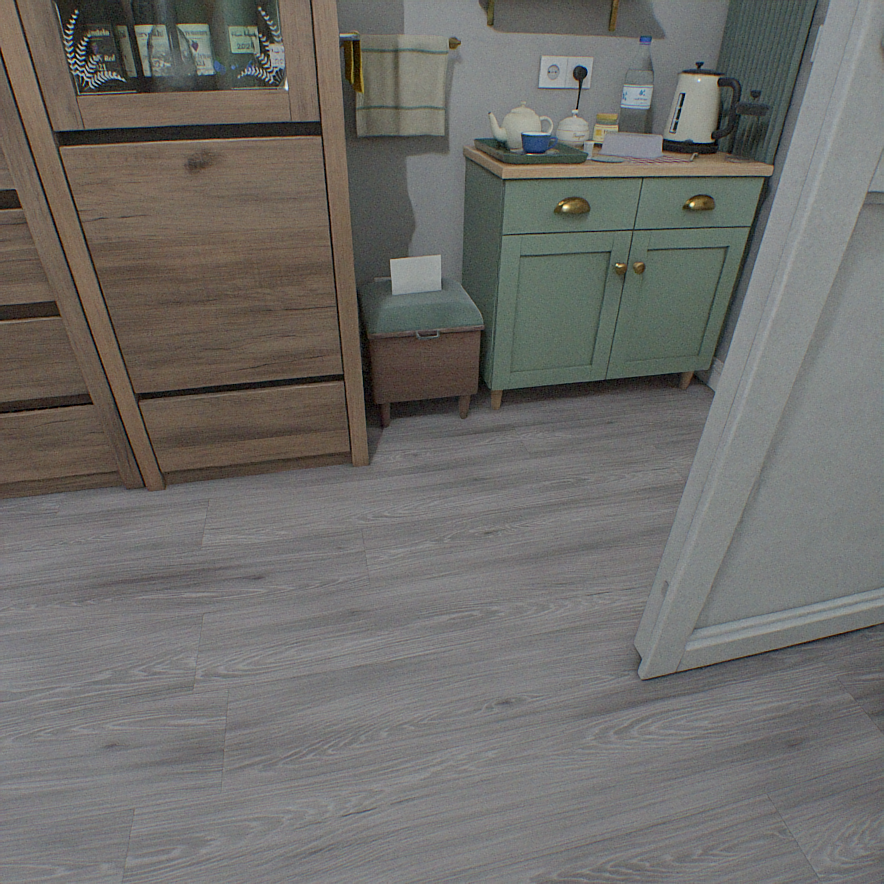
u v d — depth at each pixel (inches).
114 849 32.71
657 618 38.96
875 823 34.08
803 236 23.73
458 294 66.86
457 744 38.59
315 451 61.92
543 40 64.52
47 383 52.41
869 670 43.15
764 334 26.42
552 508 58.75
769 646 43.74
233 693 41.40
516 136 62.79
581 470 64.08
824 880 31.62
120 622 46.32
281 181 46.40
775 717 40.11
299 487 61.06
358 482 61.89
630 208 61.08
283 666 43.35
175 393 56.47
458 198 72.69
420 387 67.57
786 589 41.73
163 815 34.41
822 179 22.42
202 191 45.52
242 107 42.86
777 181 64.50
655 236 63.55
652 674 41.98
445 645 45.14
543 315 66.53
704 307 70.68
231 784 36.10
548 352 69.52
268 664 43.47
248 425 58.39
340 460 64.10
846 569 42.14
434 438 68.96
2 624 45.76
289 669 43.15
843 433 33.24
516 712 40.54
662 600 39.24
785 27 58.51
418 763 37.49
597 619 47.32
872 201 24.10
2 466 56.01
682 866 32.46
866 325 28.87
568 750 38.28
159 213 45.71
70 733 38.48
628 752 38.15
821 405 31.47
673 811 35.00
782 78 59.82
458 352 66.04
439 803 35.43
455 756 37.91
